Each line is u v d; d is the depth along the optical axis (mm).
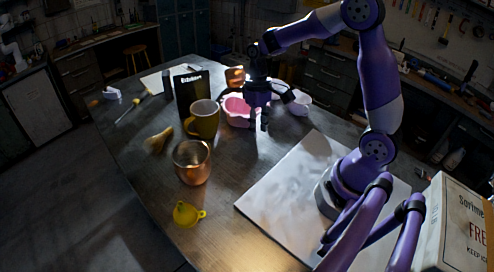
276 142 620
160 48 2290
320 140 612
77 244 961
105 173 1464
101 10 1926
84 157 1569
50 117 1557
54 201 1165
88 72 1705
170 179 495
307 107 659
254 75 447
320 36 309
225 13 2998
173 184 484
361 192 350
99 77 1831
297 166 529
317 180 492
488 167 1208
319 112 758
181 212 385
